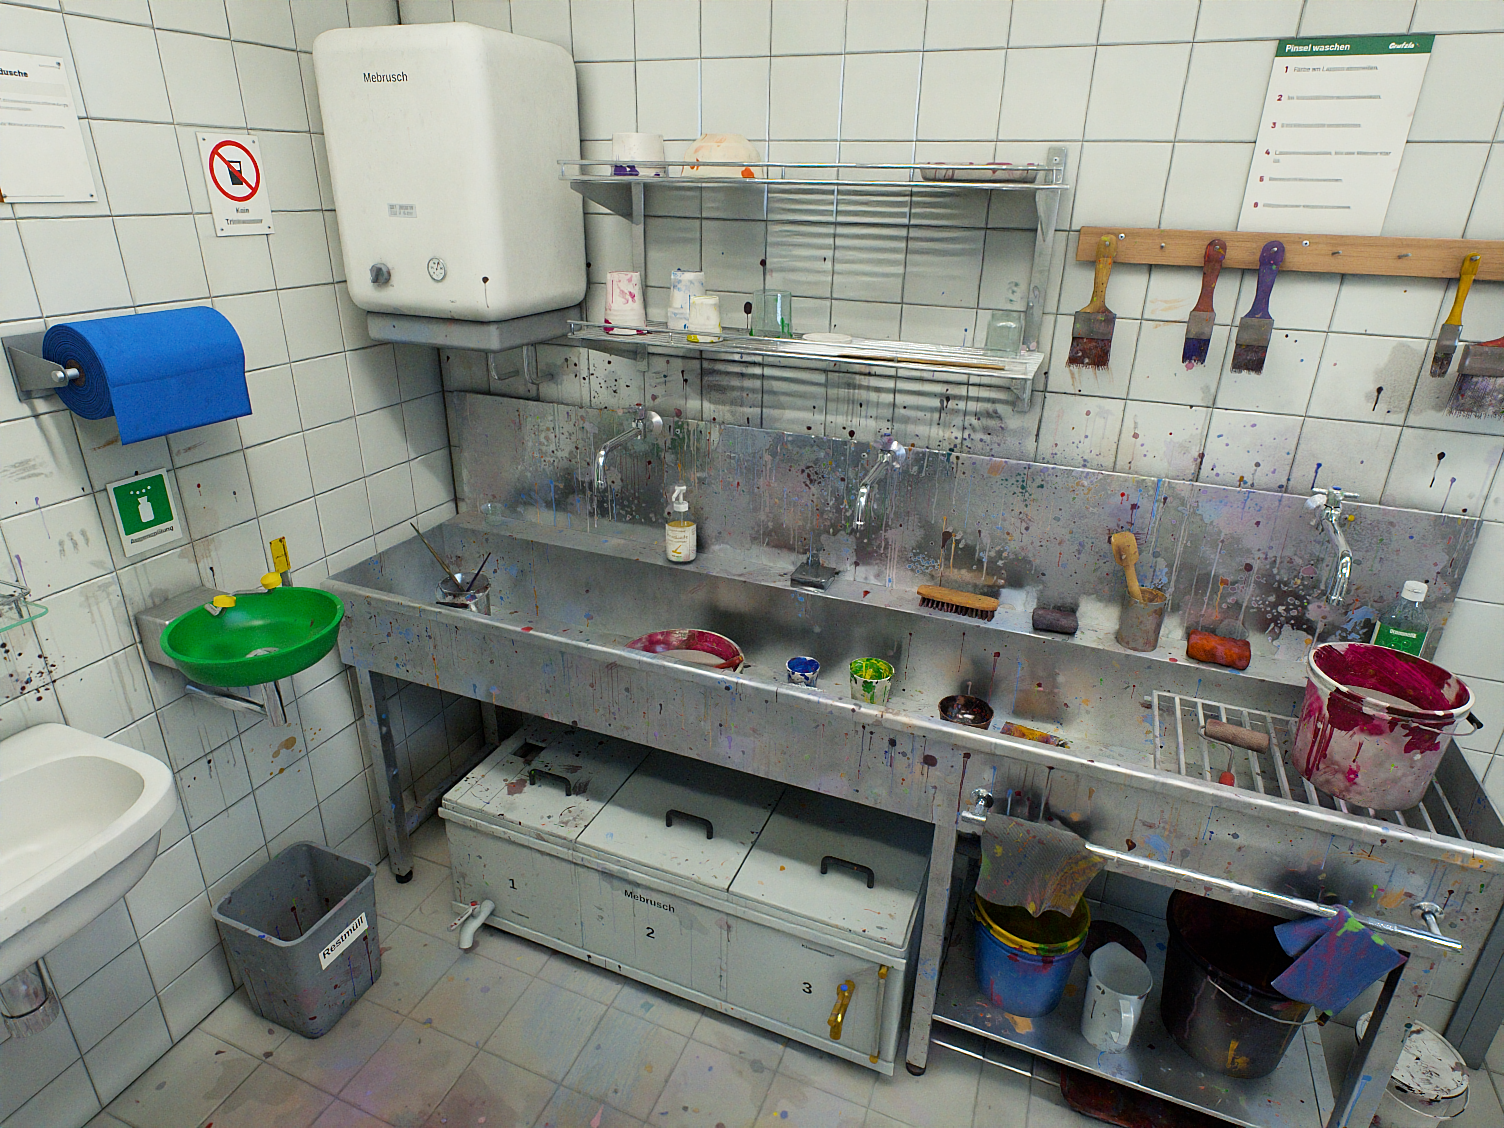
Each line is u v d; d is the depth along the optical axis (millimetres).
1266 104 1436
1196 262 1537
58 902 1191
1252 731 1537
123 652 1627
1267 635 1711
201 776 1822
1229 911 1785
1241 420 1617
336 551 2061
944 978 1843
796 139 1743
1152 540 1730
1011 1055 1882
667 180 1603
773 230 1824
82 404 1388
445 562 2341
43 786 1411
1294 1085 1637
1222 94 1458
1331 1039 1931
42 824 1416
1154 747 1553
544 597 2256
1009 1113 1764
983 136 1614
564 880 1969
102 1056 1718
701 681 1638
